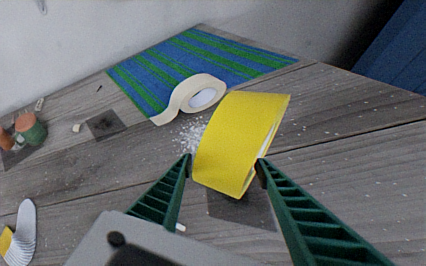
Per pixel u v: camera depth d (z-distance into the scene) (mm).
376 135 256
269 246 242
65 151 529
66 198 433
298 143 291
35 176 526
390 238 204
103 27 599
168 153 381
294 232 67
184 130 395
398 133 247
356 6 563
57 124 625
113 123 505
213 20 587
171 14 573
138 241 60
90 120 557
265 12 572
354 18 587
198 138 369
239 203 281
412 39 489
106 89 612
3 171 612
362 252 59
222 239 267
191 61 503
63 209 420
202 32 553
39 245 395
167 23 592
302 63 361
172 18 582
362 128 266
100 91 621
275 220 253
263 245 245
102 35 616
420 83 590
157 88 504
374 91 285
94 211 382
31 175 537
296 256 66
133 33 613
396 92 272
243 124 109
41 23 588
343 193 239
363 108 279
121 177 399
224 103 121
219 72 439
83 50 652
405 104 260
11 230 454
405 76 571
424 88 604
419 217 203
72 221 392
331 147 270
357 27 606
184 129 396
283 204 80
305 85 335
